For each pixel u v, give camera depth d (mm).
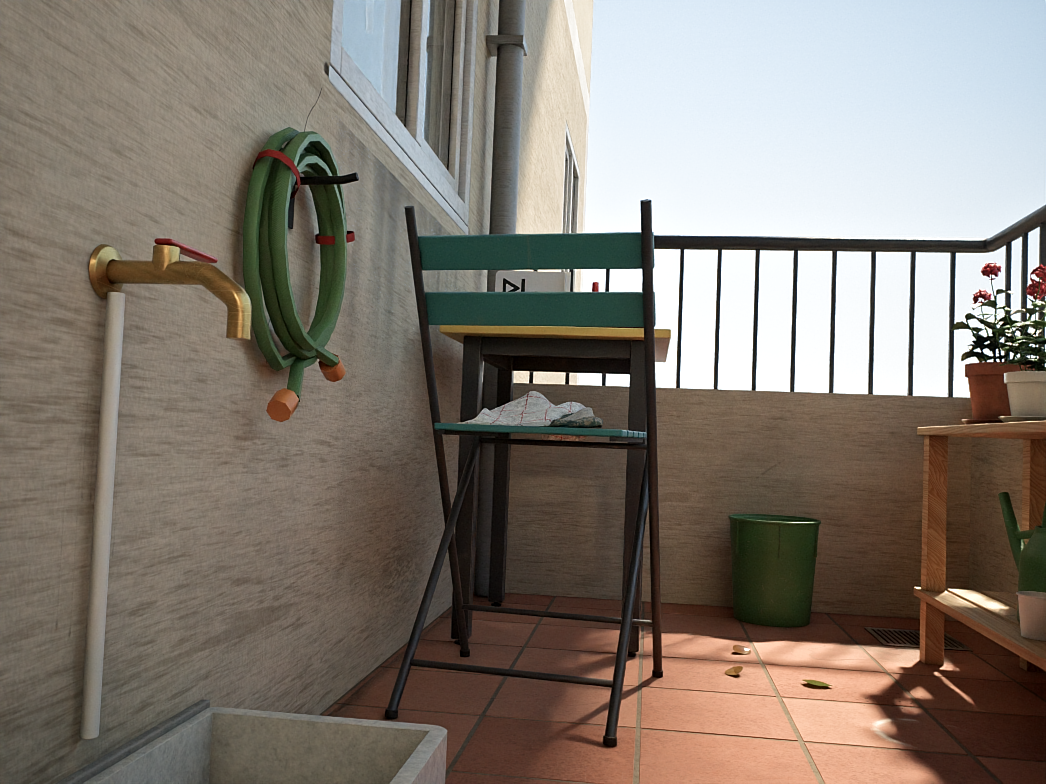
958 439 2559
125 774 882
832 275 2678
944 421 2566
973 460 2533
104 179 858
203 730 1036
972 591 2035
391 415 1833
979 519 2472
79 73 816
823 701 1677
